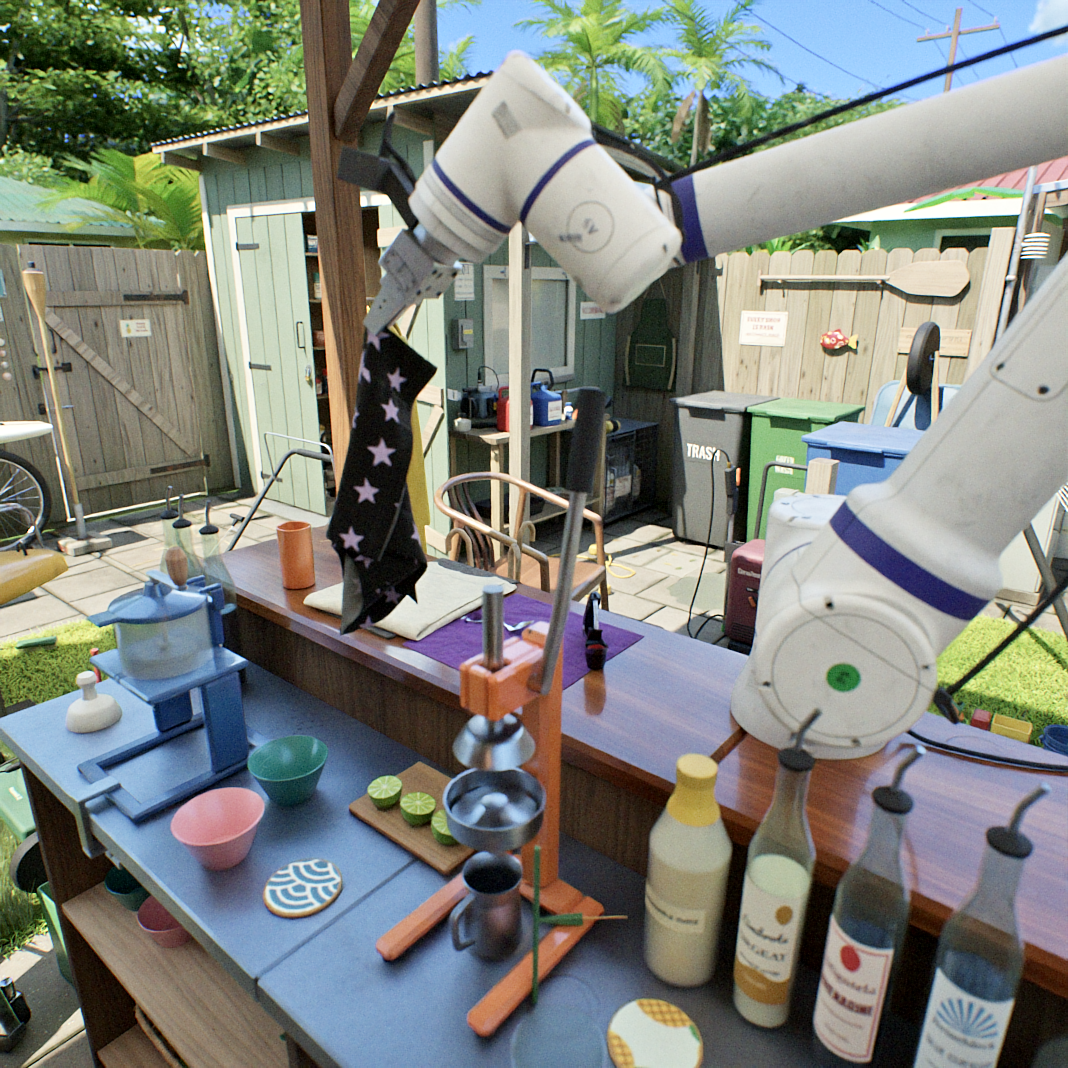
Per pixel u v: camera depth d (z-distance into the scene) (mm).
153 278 5275
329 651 1315
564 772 1016
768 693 724
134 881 1458
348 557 908
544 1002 794
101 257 4996
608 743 946
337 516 868
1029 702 3038
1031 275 3545
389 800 1045
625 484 5310
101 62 27029
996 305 3511
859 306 4525
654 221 689
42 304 4293
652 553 4755
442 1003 791
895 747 942
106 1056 1539
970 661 3410
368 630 1243
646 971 830
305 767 1141
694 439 4682
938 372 4012
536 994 787
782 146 762
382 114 4057
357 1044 748
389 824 1032
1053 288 614
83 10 29184
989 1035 615
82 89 26457
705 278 5086
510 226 753
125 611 1055
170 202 15232
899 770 625
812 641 695
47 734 1253
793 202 753
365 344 846
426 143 3953
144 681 1068
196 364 5636
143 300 5229
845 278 4494
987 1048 620
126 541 4894
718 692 1067
